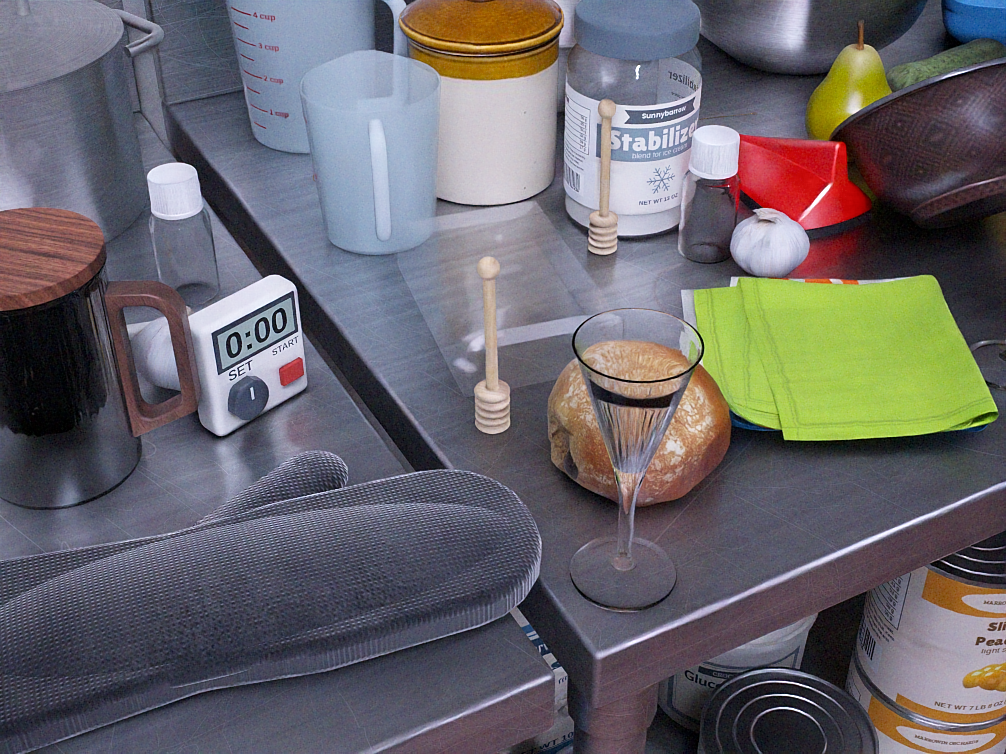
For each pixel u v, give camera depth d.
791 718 1.198
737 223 0.951
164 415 0.709
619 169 0.901
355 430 0.759
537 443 0.748
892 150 0.878
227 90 1.139
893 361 0.788
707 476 0.723
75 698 0.574
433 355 0.819
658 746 1.172
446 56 0.911
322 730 0.584
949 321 0.794
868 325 0.820
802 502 0.705
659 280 0.889
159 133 1.167
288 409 0.775
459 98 0.926
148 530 0.691
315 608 0.610
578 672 0.643
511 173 0.962
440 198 0.985
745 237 0.870
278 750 0.576
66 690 0.577
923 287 0.831
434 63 0.920
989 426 0.757
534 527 0.662
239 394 0.736
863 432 0.739
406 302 0.869
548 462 0.734
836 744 1.174
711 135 0.866
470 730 0.601
